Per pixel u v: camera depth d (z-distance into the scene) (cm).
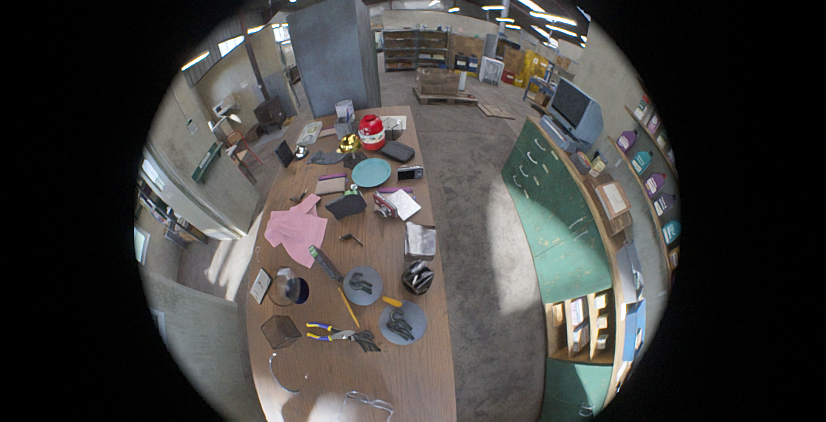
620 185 52.3
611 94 35.2
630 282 32.0
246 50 103.1
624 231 55.3
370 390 30.3
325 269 38.5
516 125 262.7
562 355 72.5
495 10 514.4
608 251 51.3
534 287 127.9
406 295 44.7
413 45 366.6
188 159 56.6
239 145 268.2
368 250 50.9
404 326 32.1
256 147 246.9
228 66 106.0
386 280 46.7
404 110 91.2
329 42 53.2
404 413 26.2
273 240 51.3
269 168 208.4
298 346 35.2
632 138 29.2
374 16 667.7
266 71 172.1
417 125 241.1
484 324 116.5
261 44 112.0
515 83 432.8
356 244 51.8
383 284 46.2
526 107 326.5
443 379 32.2
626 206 46.6
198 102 111.2
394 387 31.2
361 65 71.8
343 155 70.3
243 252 142.9
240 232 145.0
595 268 61.4
